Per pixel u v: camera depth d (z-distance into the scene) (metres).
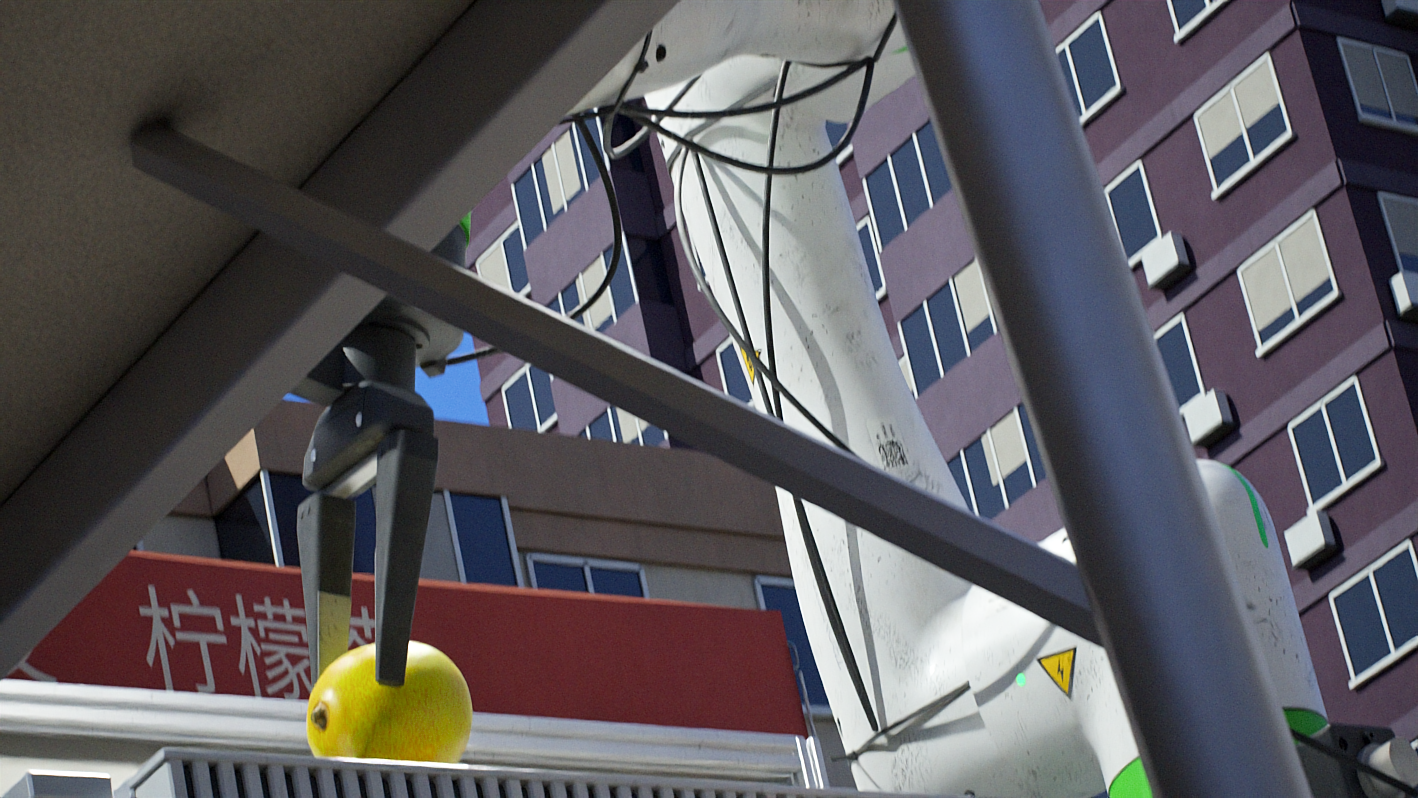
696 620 5.706
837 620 2.379
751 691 5.713
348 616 2.078
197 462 0.837
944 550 0.604
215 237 0.806
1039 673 2.301
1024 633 2.310
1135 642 0.567
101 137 0.763
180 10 0.732
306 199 0.726
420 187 0.762
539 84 0.739
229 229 0.805
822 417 2.423
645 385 0.654
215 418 0.821
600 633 5.576
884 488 0.615
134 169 0.776
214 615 5.144
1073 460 0.579
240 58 0.751
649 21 0.729
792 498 2.431
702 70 2.137
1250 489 2.305
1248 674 0.563
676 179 2.397
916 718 2.360
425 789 1.663
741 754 3.673
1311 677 2.270
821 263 2.448
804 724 5.757
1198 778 0.556
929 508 0.608
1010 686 2.313
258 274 0.806
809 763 3.725
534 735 3.528
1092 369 0.580
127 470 0.840
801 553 2.423
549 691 5.471
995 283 0.594
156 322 0.831
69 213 0.784
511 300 0.683
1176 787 0.559
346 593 2.082
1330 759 2.182
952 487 2.431
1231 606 0.567
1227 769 0.555
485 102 0.747
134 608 5.069
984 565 0.597
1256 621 2.253
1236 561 2.266
